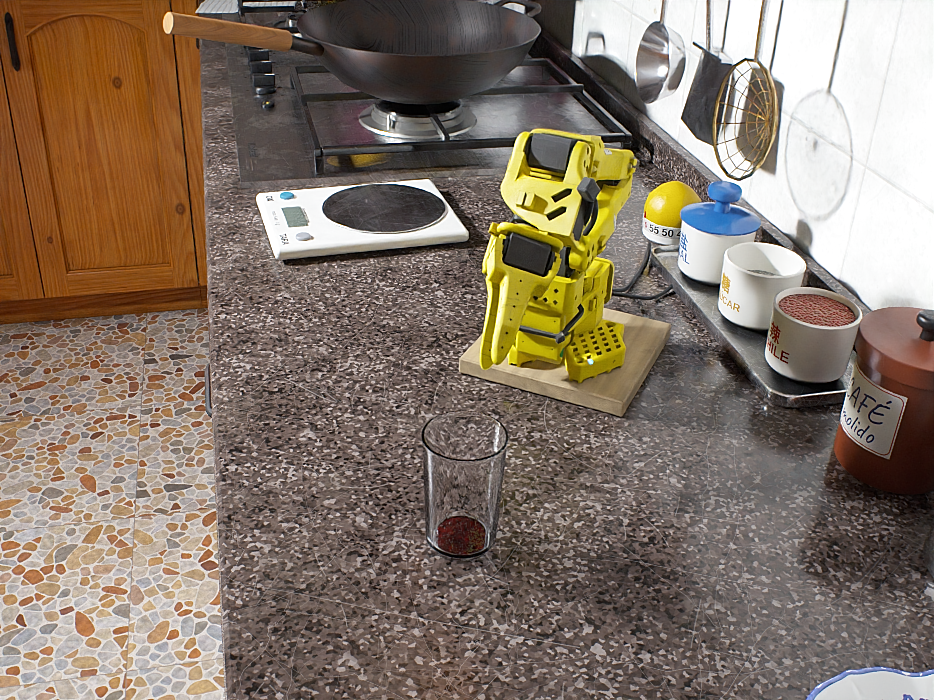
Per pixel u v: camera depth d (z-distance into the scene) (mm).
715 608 670
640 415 859
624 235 1169
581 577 691
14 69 2348
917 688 591
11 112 2394
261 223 1161
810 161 1037
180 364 2585
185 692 1708
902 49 878
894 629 658
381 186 1213
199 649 1790
